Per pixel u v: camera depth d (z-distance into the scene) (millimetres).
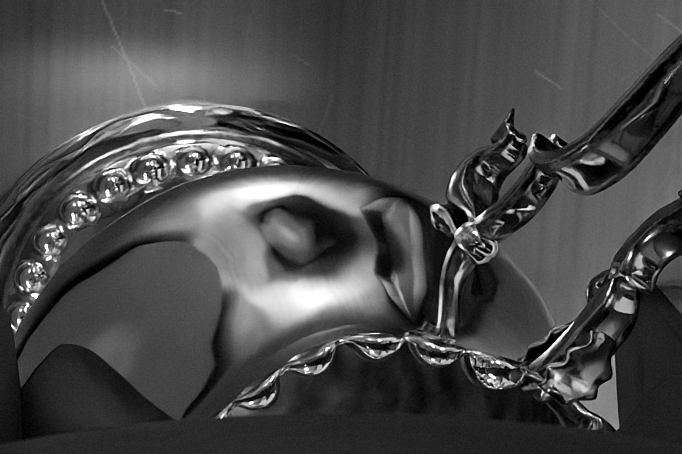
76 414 164
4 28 226
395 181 244
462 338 157
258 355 152
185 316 162
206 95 234
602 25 247
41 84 228
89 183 227
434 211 180
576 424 153
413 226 174
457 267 172
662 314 145
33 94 228
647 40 249
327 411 213
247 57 235
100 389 163
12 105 228
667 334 142
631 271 148
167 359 159
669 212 147
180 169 227
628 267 148
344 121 240
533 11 244
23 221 229
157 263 168
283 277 163
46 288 178
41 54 228
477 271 174
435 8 240
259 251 166
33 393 170
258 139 235
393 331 152
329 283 162
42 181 229
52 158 229
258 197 173
